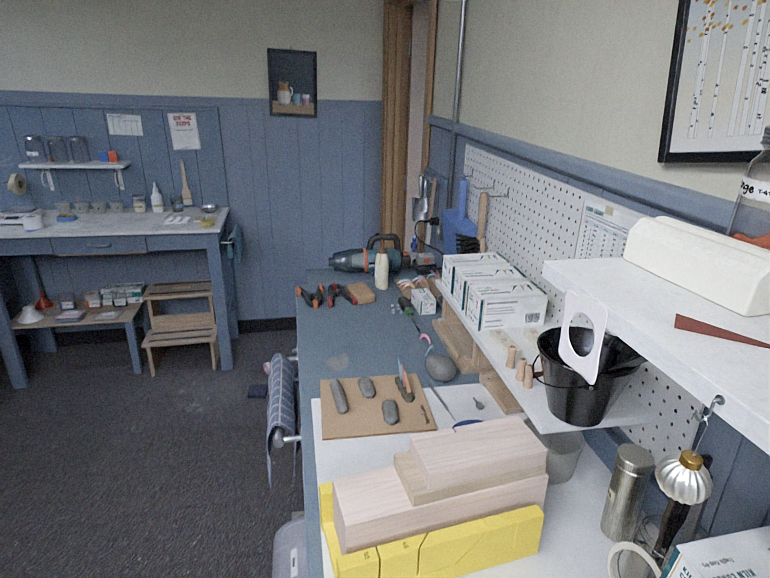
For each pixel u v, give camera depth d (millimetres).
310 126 3025
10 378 2803
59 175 2863
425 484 736
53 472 2266
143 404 2718
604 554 793
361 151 3139
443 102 1946
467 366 1250
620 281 497
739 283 427
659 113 828
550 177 1123
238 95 2887
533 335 1036
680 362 362
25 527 2004
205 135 2920
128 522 2025
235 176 3056
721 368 352
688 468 342
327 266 3396
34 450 2391
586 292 472
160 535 1971
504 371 937
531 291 1095
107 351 3211
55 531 1987
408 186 3155
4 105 2691
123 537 1962
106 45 2682
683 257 478
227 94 2874
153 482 2216
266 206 3161
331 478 920
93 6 2609
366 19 2860
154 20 2678
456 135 1791
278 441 1090
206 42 2758
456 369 1215
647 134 857
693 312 435
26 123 2738
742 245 456
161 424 2569
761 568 517
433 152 2086
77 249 2602
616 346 822
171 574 1825
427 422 1062
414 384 1191
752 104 650
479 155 1520
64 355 3160
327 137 3068
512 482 777
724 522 739
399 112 3003
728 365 356
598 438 985
